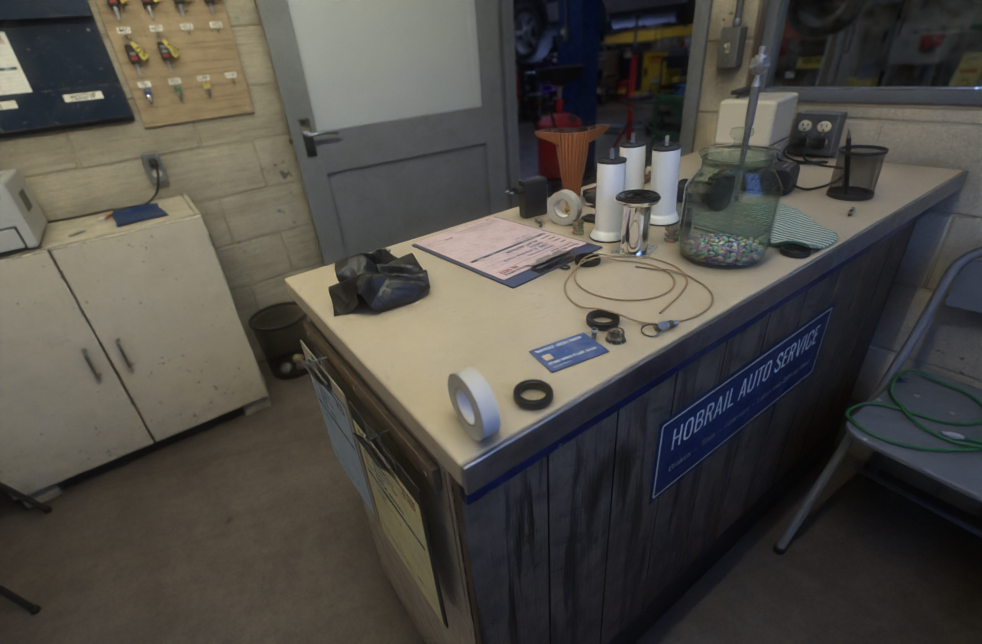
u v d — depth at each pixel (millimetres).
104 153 1766
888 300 1336
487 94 2294
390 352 657
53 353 1545
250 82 1944
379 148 2152
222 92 1891
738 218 969
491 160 2443
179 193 1944
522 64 8394
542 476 653
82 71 1651
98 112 1682
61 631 1299
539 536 707
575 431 629
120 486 1747
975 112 1078
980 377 1231
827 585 1222
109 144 1765
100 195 1804
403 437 639
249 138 2014
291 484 1680
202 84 1846
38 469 1639
